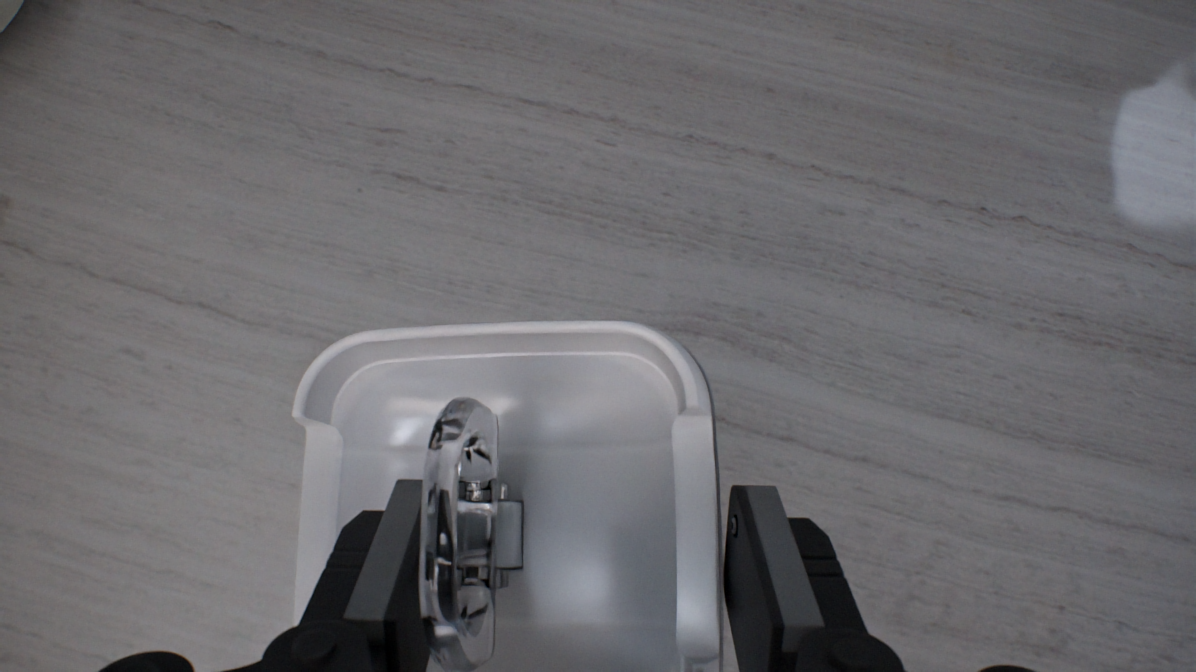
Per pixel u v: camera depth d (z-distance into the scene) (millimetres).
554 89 525
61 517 428
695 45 544
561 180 508
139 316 460
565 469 164
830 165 530
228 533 435
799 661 107
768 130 533
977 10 576
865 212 524
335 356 160
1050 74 567
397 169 499
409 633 123
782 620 116
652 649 152
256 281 472
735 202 516
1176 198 551
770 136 532
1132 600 474
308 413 159
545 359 163
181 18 512
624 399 163
